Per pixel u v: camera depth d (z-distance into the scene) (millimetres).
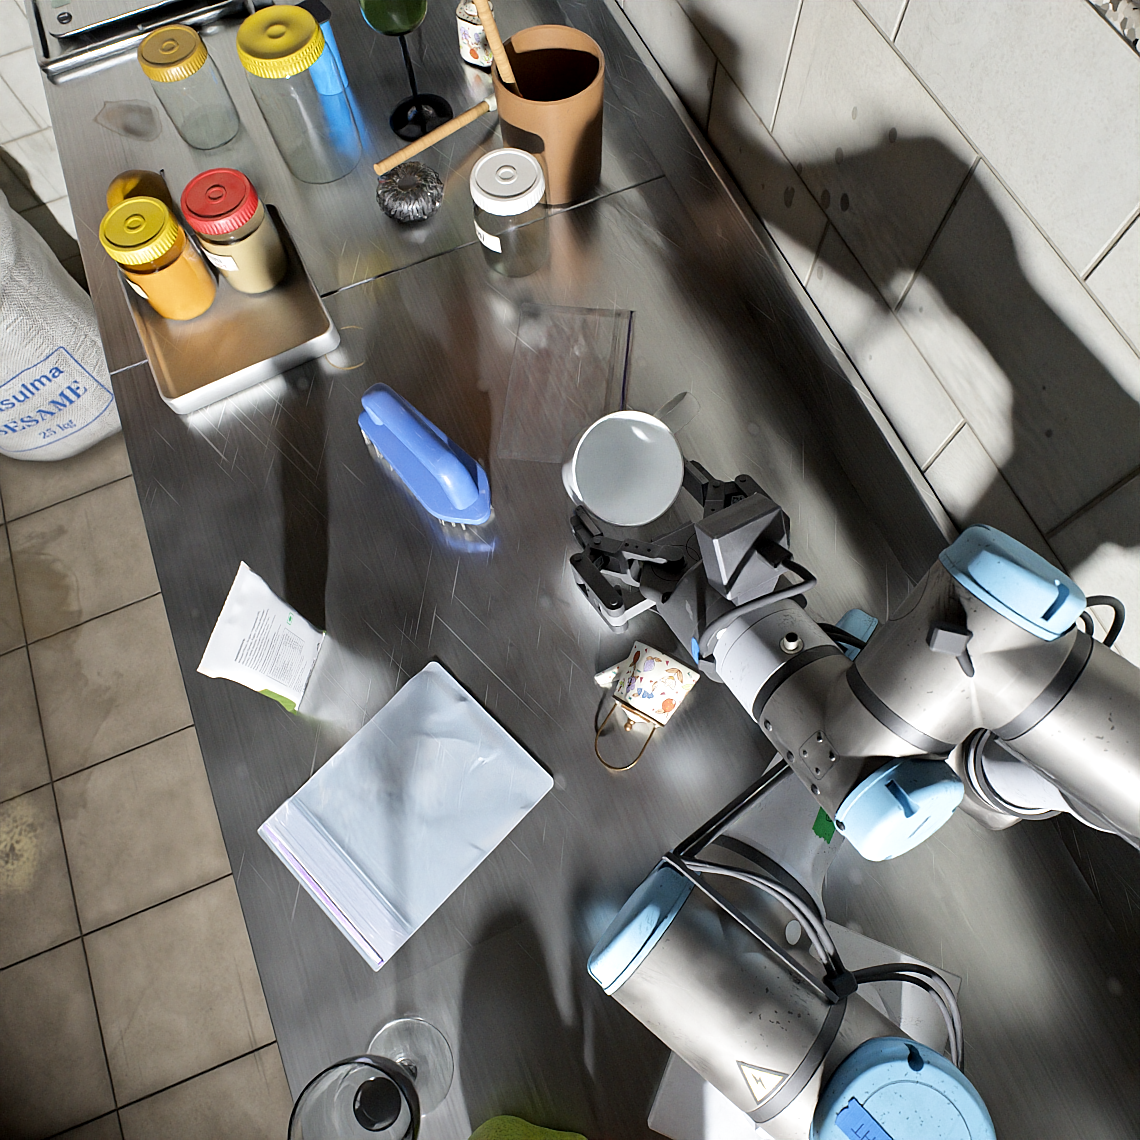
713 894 437
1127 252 396
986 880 624
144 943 1440
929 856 631
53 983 1422
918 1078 392
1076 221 417
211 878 1475
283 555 738
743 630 451
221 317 827
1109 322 423
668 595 502
